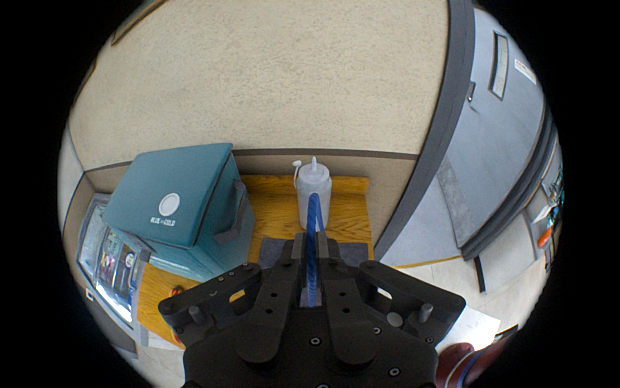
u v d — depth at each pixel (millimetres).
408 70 307
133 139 429
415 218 1538
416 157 479
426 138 423
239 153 494
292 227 486
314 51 301
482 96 915
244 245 408
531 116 387
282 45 290
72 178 375
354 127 429
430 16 191
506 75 511
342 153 487
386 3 197
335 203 534
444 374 166
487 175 986
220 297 69
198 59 291
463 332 274
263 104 391
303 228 484
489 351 92
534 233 502
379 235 794
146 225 215
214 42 267
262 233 474
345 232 475
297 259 103
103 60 145
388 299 86
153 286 341
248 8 218
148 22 155
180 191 259
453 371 148
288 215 510
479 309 860
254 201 540
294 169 533
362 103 382
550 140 240
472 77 976
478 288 1000
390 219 690
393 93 355
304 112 406
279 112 407
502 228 817
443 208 1592
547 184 439
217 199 288
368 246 447
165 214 226
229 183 335
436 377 181
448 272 1172
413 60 287
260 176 518
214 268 274
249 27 253
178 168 296
